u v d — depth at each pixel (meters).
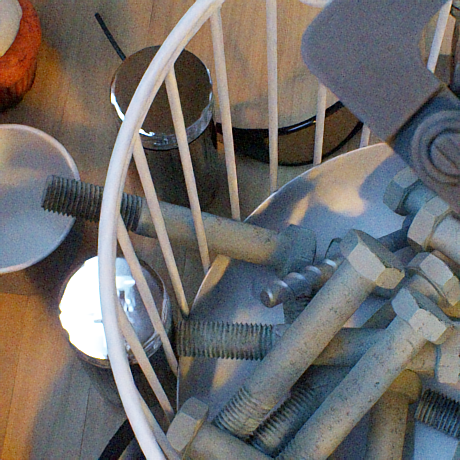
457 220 0.570
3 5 0.620
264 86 0.673
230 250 0.565
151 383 0.475
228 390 0.595
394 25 0.163
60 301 0.511
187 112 0.544
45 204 0.541
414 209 0.601
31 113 0.670
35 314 0.624
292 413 0.545
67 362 0.614
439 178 0.163
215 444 0.517
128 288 0.512
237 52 0.682
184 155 0.463
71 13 0.695
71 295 0.511
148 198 0.438
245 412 0.530
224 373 0.597
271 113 0.520
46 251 0.550
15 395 0.608
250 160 0.656
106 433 0.599
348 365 0.541
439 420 0.570
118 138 0.381
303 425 0.535
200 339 0.544
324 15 0.163
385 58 0.164
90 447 0.597
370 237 0.521
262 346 0.541
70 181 0.544
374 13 0.163
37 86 0.677
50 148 0.579
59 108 0.671
